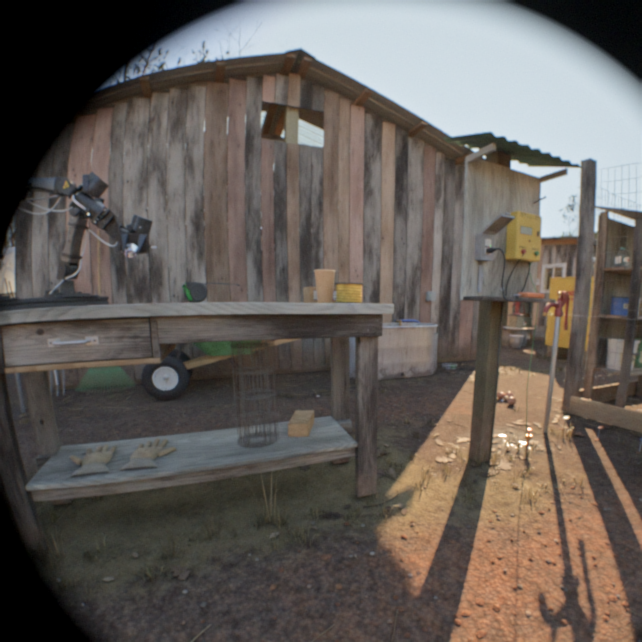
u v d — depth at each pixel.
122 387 3.302
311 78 3.596
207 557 1.087
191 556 1.085
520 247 1.552
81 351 0.938
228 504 1.411
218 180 3.373
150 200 3.148
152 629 0.786
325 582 1.010
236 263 3.609
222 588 0.960
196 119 3.158
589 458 1.862
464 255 1.517
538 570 1.047
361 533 1.251
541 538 1.206
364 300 4.290
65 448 1.260
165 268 3.331
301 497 1.483
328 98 3.643
